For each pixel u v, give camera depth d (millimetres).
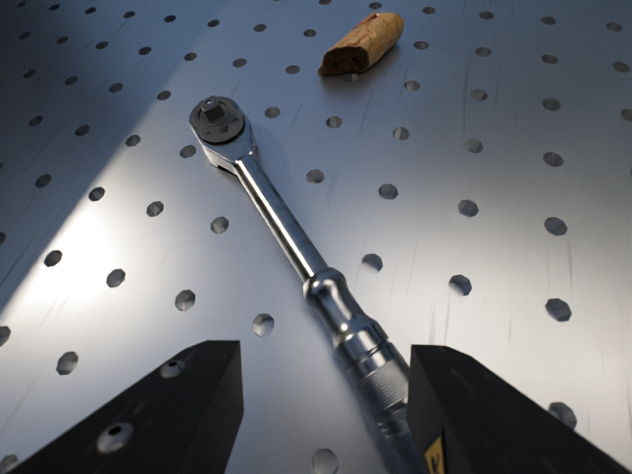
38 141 258
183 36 306
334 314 154
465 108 235
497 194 201
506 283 176
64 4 353
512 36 266
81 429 62
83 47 312
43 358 179
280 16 307
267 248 198
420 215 199
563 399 150
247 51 287
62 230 217
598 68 242
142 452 57
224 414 79
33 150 254
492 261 182
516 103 233
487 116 230
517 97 236
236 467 149
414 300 176
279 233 179
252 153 207
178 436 60
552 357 158
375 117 238
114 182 232
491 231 190
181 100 265
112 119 262
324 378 163
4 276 205
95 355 177
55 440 60
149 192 225
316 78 263
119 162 240
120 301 190
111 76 288
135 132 253
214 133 214
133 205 221
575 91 234
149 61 293
